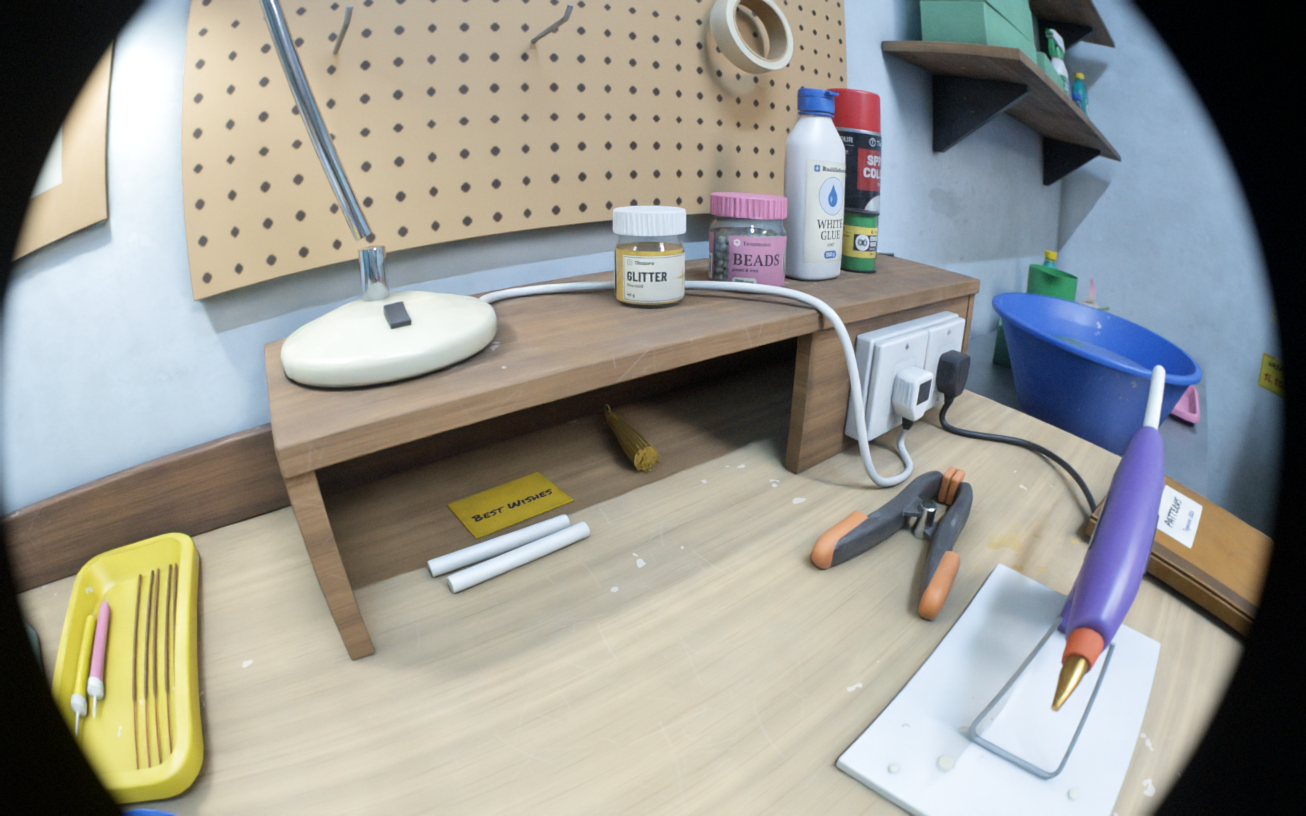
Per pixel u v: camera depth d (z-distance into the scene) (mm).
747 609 331
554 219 470
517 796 217
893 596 332
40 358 248
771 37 502
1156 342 695
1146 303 1184
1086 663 158
